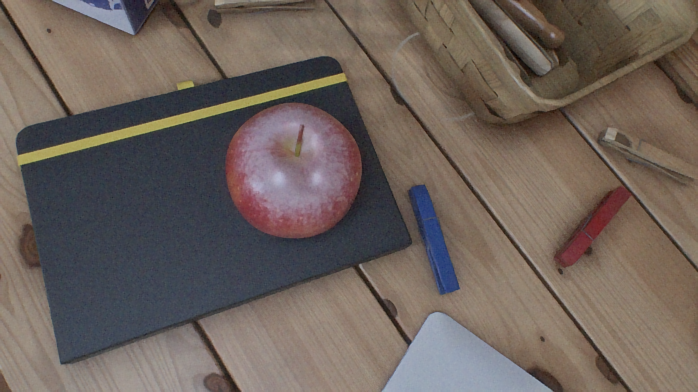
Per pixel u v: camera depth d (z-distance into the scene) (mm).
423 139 356
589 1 363
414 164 349
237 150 254
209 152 316
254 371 294
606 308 334
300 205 247
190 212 303
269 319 304
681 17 318
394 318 316
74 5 342
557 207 353
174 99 325
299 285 312
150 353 289
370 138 351
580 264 342
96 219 294
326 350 302
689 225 362
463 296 324
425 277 325
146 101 322
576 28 379
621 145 364
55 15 349
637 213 360
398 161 348
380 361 305
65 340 272
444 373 304
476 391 303
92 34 348
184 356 291
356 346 305
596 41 370
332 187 252
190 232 299
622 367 323
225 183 311
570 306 331
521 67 364
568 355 321
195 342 294
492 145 362
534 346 320
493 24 362
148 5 349
